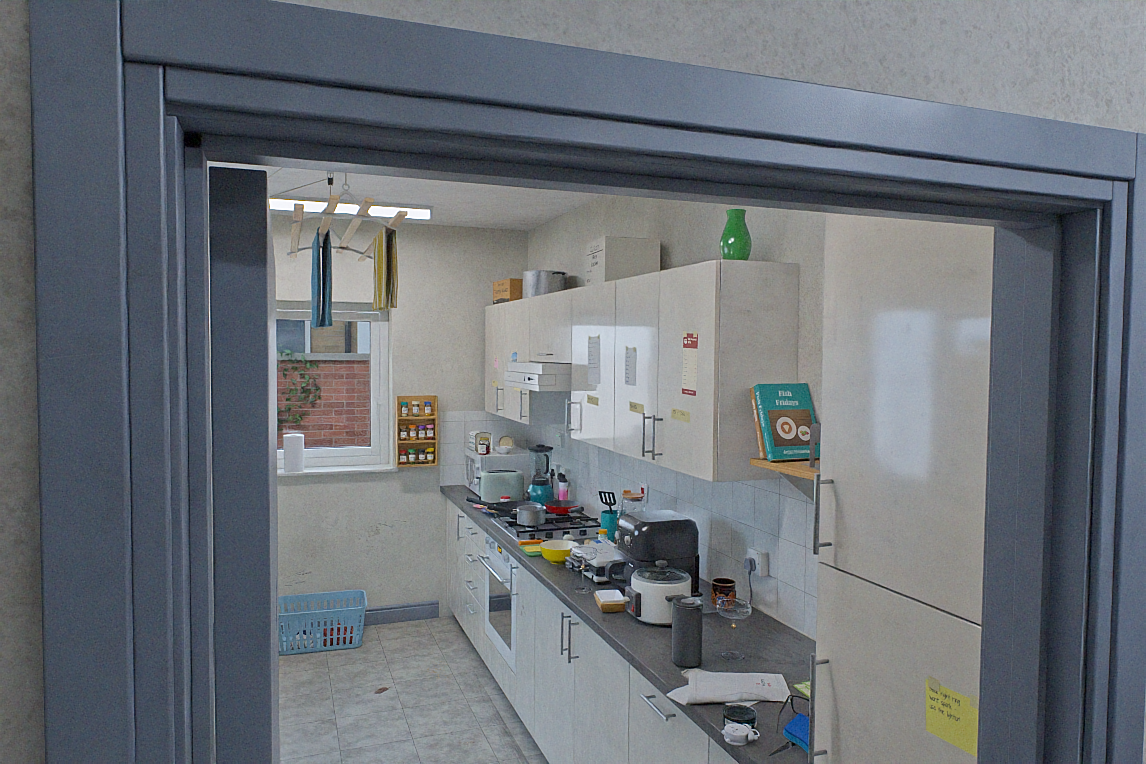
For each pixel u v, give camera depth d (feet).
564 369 12.369
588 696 9.344
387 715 12.840
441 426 17.388
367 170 1.960
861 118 2.181
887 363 4.683
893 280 4.632
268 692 2.152
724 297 8.210
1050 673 2.776
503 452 16.176
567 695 10.039
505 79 1.824
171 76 1.603
